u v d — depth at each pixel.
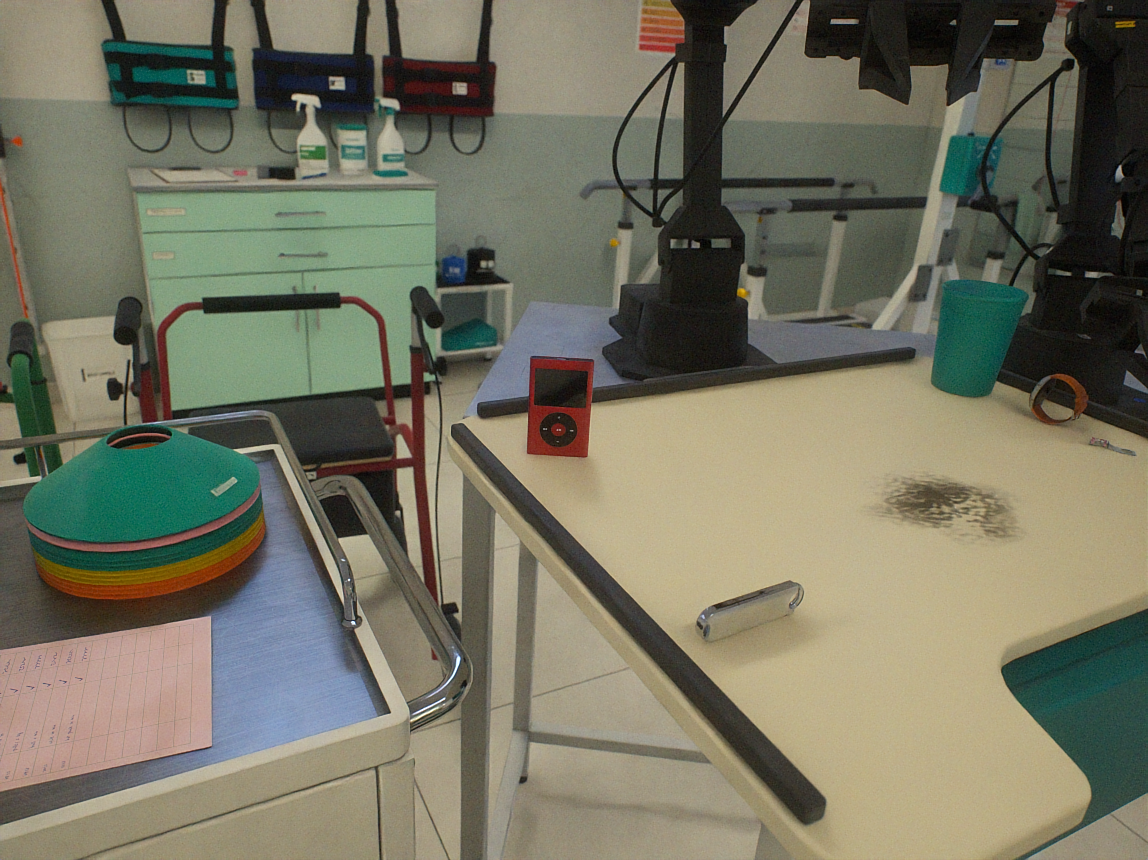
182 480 0.716
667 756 1.574
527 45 3.522
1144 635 0.522
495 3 3.400
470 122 3.534
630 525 0.567
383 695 0.589
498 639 2.047
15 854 0.473
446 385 3.617
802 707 0.412
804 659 0.446
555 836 1.534
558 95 3.664
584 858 1.494
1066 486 0.661
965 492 0.641
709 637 0.449
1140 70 0.892
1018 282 4.347
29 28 2.763
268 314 3.032
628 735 1.589
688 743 1.579
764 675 0.432
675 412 0.759
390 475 1.819
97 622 0.664
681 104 3.951
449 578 2.276
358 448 1.734
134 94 2.883
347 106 3.218
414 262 3.205
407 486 2.749
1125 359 0.747
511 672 1.939
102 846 0.497
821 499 0.617
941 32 0.577
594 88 3.727
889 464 0.681
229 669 0.622
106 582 0.687
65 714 0.571
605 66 3.711
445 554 2.385
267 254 2.953
